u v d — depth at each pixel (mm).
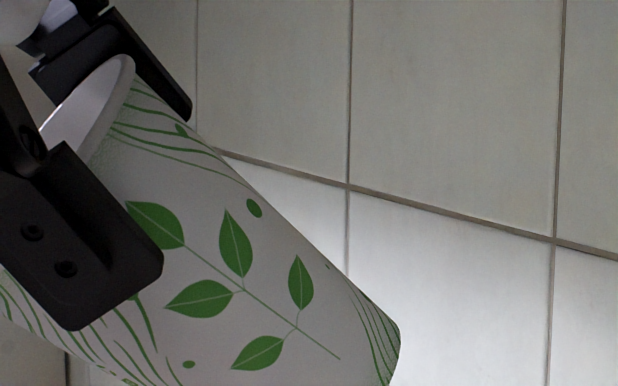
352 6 758
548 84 661
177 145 362
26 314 350
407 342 749
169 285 352
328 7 769
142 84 367
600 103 640
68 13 392
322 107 780
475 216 704
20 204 311
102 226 324
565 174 659
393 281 752
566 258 663
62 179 318
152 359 360
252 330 366
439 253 725
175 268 352
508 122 681
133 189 346
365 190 764
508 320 695
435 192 722
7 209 311
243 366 367
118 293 333
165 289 352
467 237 709
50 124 400
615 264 643
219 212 364
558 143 663
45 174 316
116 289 332
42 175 316
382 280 759
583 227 654
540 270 676
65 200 320
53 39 393
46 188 315
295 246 384
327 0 769
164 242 350
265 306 368
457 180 710
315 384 378
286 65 800
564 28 653
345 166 772
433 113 718
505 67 679
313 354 377
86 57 395
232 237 364
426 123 722
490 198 695
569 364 669
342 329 385
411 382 750
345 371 383
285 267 376
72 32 393
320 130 784
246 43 826
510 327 694
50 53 395
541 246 674
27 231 316
